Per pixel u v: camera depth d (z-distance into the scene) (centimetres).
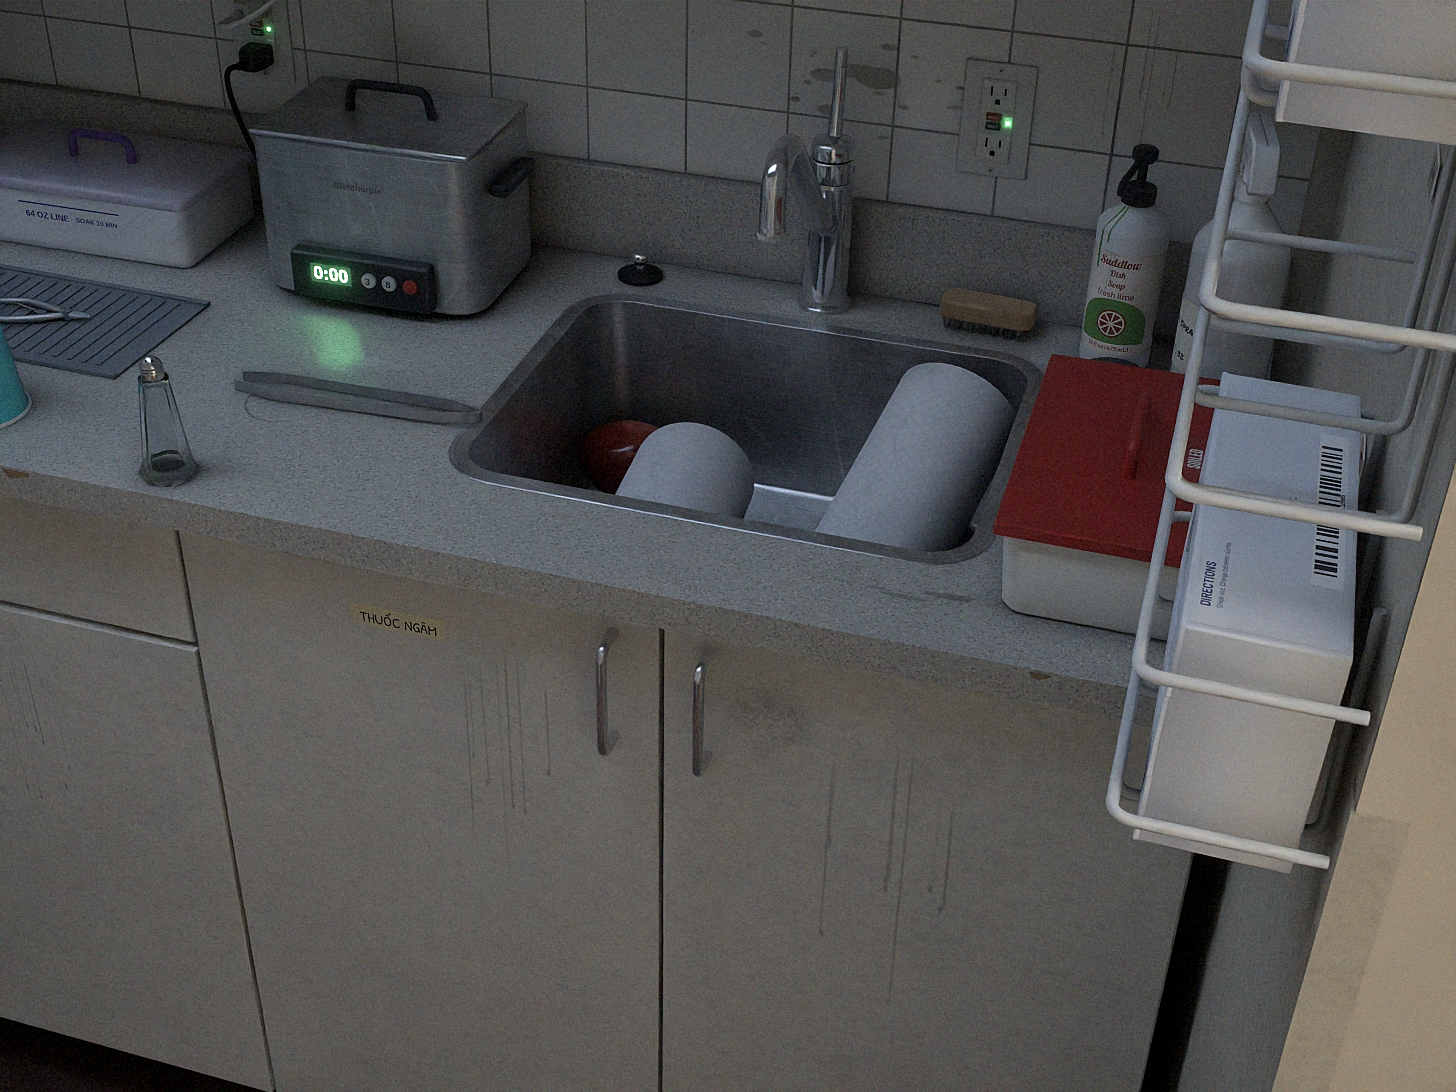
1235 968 122.7
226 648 165.3
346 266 180.4
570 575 145.8
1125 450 146.6
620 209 192.8
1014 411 178.4
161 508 154.9
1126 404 152.9
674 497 167.8
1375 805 76.1
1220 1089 116.5
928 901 156.1
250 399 168.5
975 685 139.3
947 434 169.5
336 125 178.6
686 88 184.9
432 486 156.6
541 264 194.1
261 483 156.4
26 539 166.1
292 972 188.1
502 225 183.1
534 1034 181.7
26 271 188.9
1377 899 78.4
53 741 179.7
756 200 187.5
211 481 156.5
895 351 180.9
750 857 159.7
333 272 181.1
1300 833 79.6
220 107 202.7
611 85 187.2
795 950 164.2
